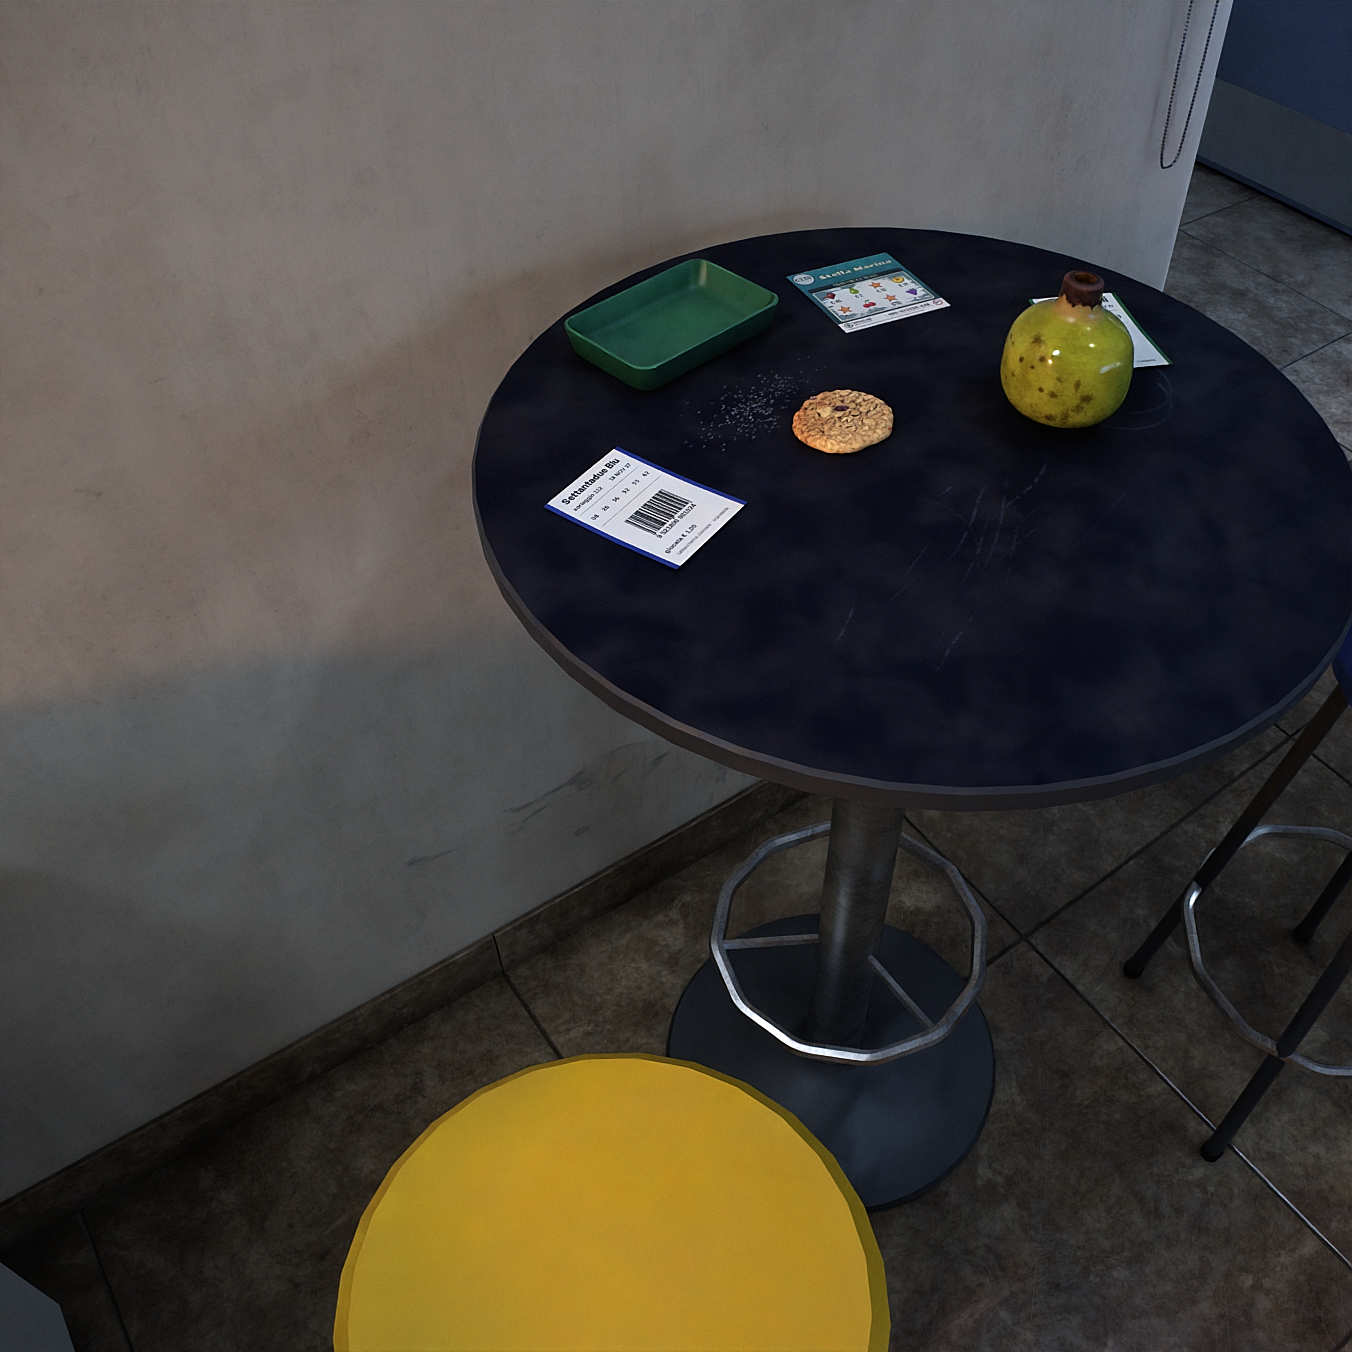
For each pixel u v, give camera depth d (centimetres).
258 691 114.3
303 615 112.2
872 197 122.0
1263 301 288.8
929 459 86.4
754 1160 75.2
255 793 121.9
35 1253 140.7
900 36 111.2
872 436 87.0
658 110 101.4
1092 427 89.0
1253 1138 149.3
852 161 117.5
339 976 148.4
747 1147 75.8
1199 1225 142.0
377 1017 157.1
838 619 75.6
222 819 121.3
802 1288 69.6
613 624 75.6
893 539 80.6
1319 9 290.0
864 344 96.7
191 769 115.0
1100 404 84.1
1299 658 72.8
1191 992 163.9
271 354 94.5
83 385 86.7
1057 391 83.5
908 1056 156.6
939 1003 162.3
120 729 107.2
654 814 167.8
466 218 97.4
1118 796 187.4
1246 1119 151.1
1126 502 83.0
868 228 110.2
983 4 114.4
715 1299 69.1
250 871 128.1
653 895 176.9
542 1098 78.4
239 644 109.7
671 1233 71.8
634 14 94.5
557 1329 68.0
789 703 71.0
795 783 68.8
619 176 103.4
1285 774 128.7
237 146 82.9
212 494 98.9
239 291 89.7
